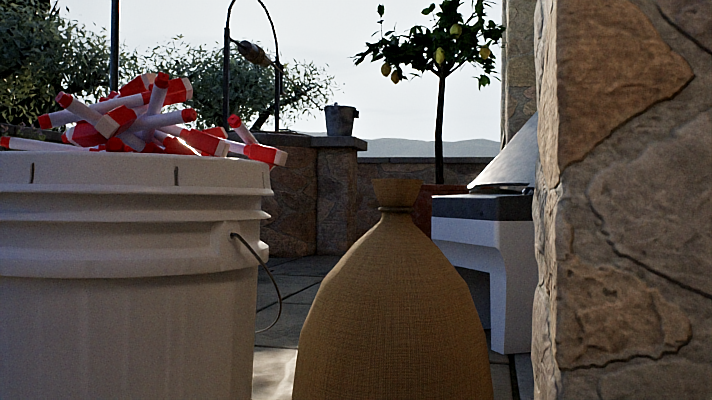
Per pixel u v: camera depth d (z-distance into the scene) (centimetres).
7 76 1120.3
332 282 82.9
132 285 54.2
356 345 74.7
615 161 66.2
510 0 302.0
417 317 75.4
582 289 66.5
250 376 66.4
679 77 64.7
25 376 54.0
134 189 52.9
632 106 65.6
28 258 52.5
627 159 65.9
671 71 64.7
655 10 65.7
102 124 53.0
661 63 64.9
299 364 82.0
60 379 53.5
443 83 323.3
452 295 79.9
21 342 54.0
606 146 66.6
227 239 58.6
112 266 52.7
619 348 65.8
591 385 66.8
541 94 89.4
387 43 316.1
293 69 1524.9
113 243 53.6
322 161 433.7
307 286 283.0
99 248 53.4
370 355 73.5
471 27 307.8
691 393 64.1
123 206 53.8
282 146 413.1
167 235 55.4
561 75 67.7
